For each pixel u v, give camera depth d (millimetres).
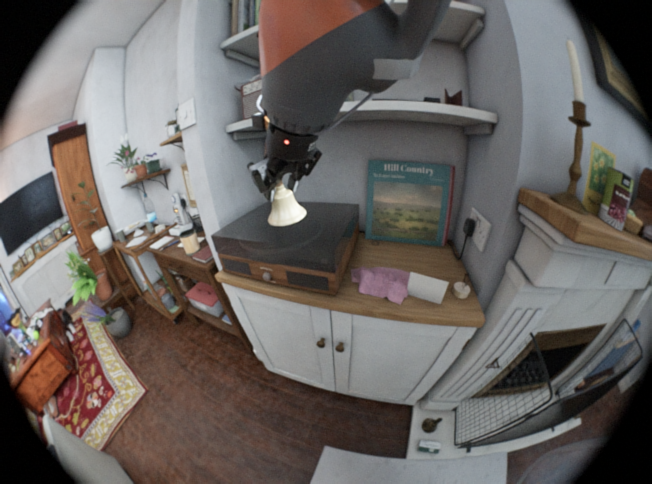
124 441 350
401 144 643
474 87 402
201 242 957
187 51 338
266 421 745
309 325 609
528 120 217
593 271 198
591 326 268
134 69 727
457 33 308
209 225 648
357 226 728
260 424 726
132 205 1318
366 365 638
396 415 740
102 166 928
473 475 117
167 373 904
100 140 832
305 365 788
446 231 685
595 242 113
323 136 718
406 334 496
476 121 379
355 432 689
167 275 1068
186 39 314
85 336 903
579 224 126
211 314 1200
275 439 657
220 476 417
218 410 762
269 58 127
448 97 450
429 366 544
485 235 431
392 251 694
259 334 771
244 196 739
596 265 189
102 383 613
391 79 142
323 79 141
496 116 317
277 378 988
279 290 546
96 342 906
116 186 1115
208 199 589
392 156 676
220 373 985
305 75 137
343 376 723
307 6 77
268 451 594
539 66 135
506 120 284
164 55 644
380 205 732
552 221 190
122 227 1238
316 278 493
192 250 820
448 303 445
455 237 703
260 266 544
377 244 740
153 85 778
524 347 442
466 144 555
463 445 414
